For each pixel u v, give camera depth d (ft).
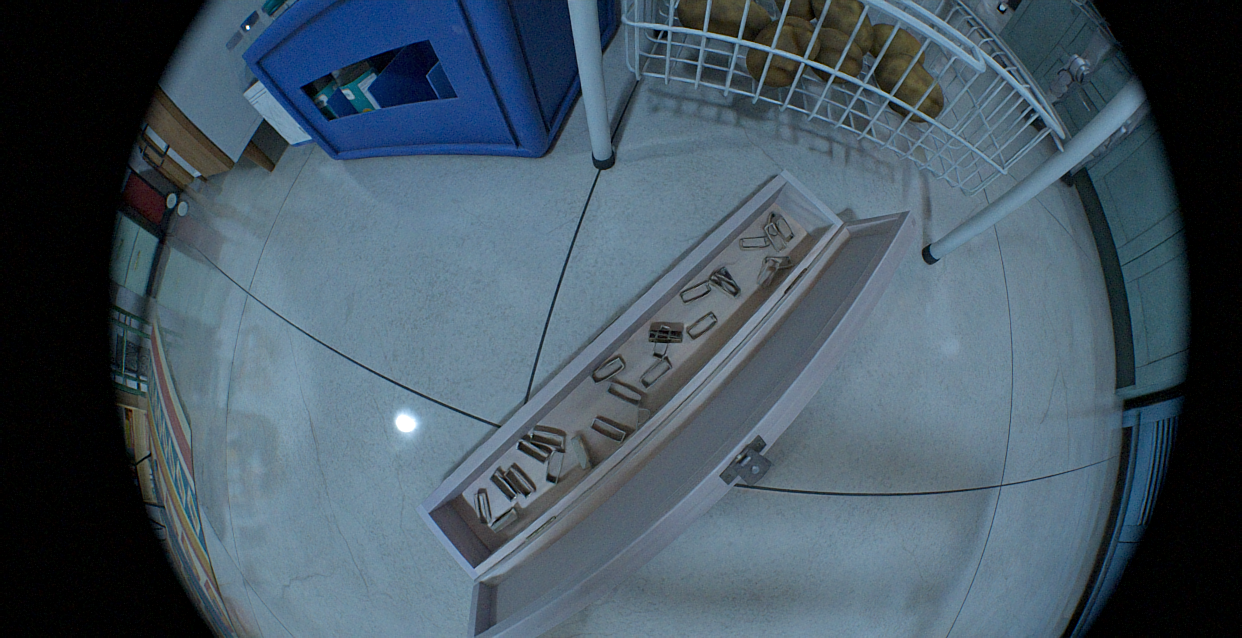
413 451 0.810
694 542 0.774
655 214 1.021
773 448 0.846
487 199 1.033
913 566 0.711
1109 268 1.058
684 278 0.852
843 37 0.653
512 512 0.740
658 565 0.754
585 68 0.666
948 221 1.077
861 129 1.182
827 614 0.685
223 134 0.569
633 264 0.976
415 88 0.931
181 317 0.835
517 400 0.868
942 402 0.873
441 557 0.722
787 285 0.823
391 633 0.588
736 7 0.657
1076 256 1.143
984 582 0.626
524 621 0.411
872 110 1.233
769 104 1.184
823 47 0.656
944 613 0.614
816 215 0.919
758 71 0.682
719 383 0.743
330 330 0.897
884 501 0.791
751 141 1.118
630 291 0.955
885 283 0.613
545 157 1.079
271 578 0.508
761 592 0.724
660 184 1.052
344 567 0.650
